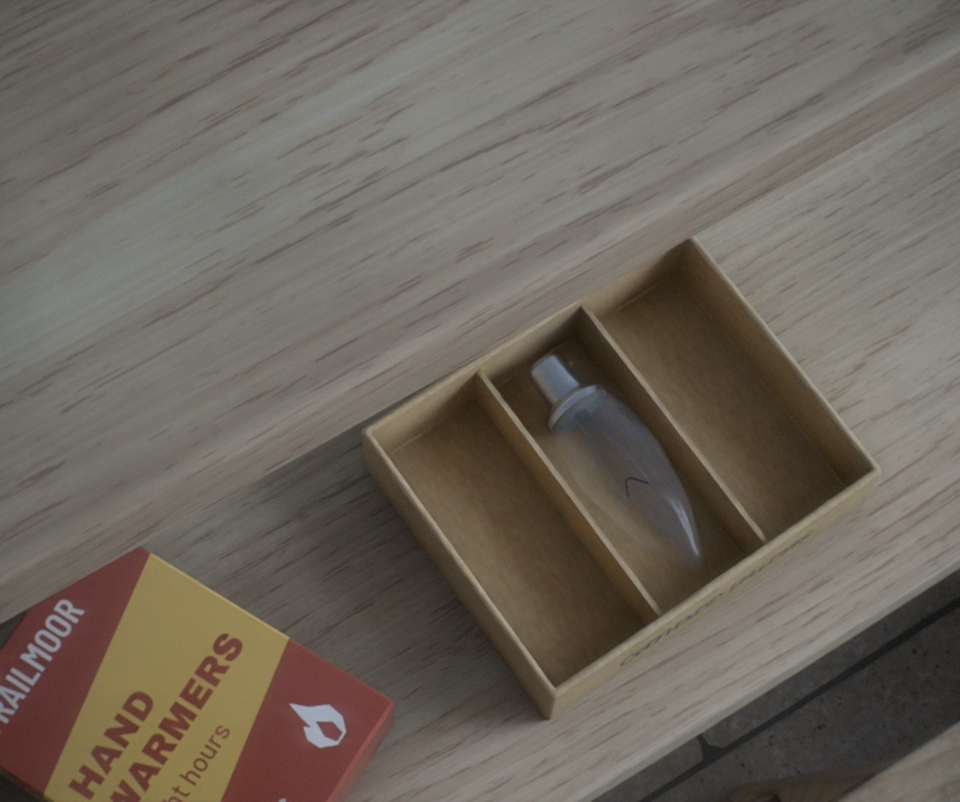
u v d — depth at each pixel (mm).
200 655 723
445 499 775
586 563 766
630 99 442
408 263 427
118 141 437
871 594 765
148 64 445
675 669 753
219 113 440
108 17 449
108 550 419
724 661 755
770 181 453
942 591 1724
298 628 758
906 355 802
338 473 781
